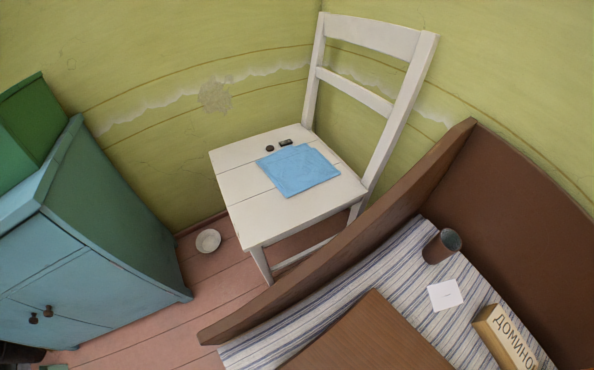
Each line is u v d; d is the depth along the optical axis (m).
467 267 0.386
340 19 0.433
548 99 0.192
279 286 0.305
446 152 0.293
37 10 0.161
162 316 0.691
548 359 0.191
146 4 0.318
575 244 0.179
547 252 0.237
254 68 0.615
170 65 0.465
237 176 0.594
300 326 0.338
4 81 0.187
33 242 0.214
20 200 0.171
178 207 0.834
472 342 0.275
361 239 0.326
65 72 0.296
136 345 0.593
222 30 0.474
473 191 0.378
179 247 0.912
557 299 0.214
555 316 0.216
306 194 0.546
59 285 0.302
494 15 0.204
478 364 0.243
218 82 0.583
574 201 0.178
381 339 0.272
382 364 0.245
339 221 1.007
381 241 0.512
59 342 0.408
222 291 0.783
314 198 0.537
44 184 0.208
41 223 0.213
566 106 0.166
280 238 0.525
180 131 0.623
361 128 0.705
